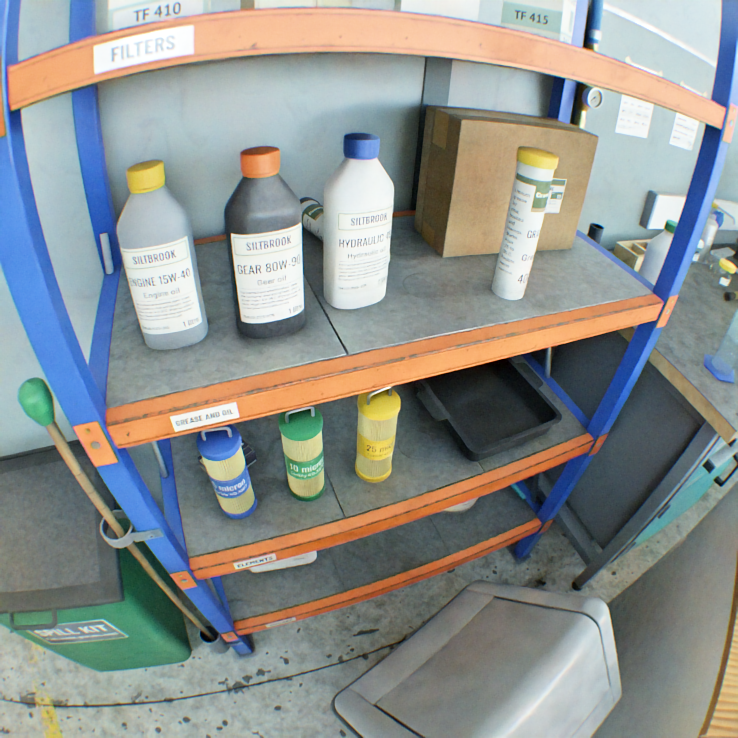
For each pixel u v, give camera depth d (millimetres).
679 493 988
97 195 636
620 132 981
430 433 1014
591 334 717
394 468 937
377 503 871
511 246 647
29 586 629
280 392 536
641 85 426
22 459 852
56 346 373
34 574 652
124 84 580
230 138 732
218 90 662
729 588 604
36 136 556
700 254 1296
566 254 853
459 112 673
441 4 444
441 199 744
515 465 958
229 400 511
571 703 467
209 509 827
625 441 1120
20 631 669
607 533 1230
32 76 216
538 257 828
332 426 1012
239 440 716
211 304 644
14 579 629
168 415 489
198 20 252
